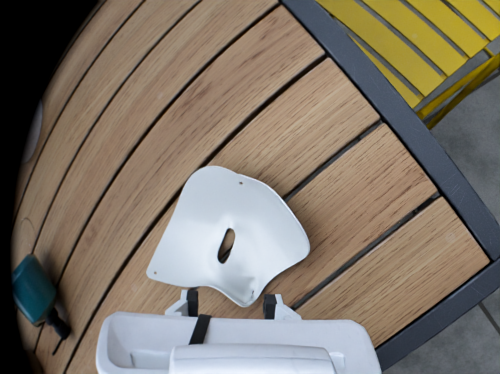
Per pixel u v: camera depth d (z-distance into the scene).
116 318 0.170
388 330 0.374
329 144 0.333
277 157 0.333
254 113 0.326
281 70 0.313
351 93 0.324
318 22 0.304
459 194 0.349
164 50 0.294
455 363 1.196
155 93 0.305
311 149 0.333
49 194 0.314
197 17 0.289
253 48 0.305
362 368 0.221
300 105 0.323
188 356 0.099
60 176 0.311
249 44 0.304
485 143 1.049
